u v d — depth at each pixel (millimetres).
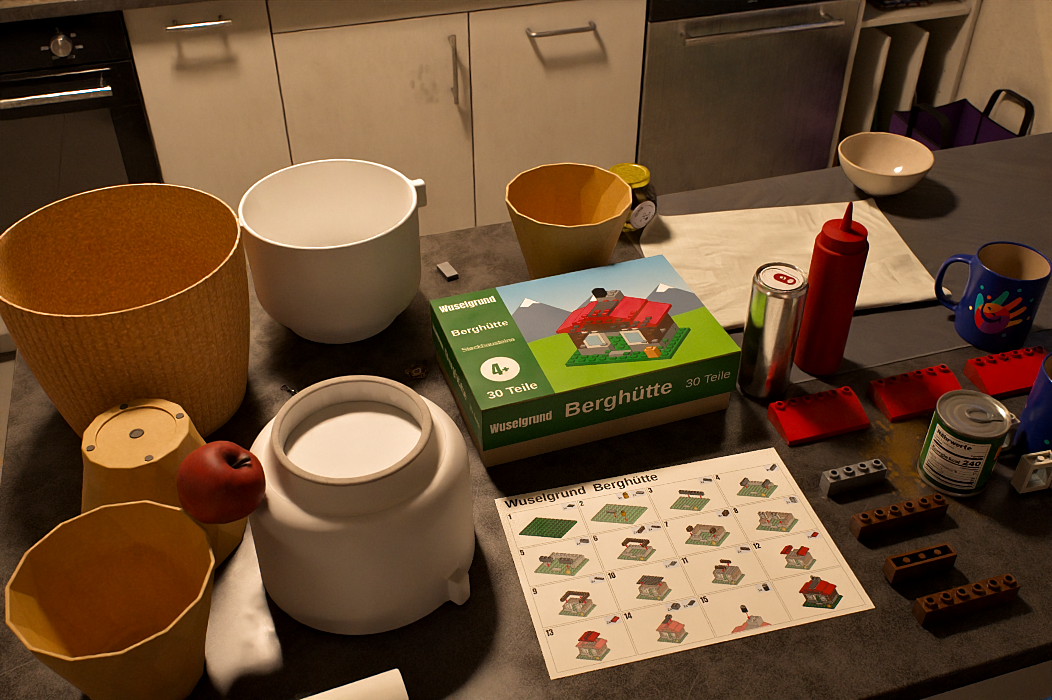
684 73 2662
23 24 2115
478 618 908
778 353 1087
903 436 1088
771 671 865
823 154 2957
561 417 1041
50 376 988
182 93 2316
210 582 792
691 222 1420
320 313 1146
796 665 870
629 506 1010
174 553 861
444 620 906
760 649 882
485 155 2640
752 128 2829
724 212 1441
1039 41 2645
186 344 985
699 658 875
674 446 1077
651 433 1093
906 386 1124
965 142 2913
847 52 2772
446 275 1313
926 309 1263
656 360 1058
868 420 1096
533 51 2508
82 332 934
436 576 891
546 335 1091
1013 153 1578
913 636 892
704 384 1083
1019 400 1133
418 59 2433
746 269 1330
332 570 842
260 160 2466
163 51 2249
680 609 914
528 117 2611
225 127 2392
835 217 1430
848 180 1513
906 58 2950
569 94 2607
